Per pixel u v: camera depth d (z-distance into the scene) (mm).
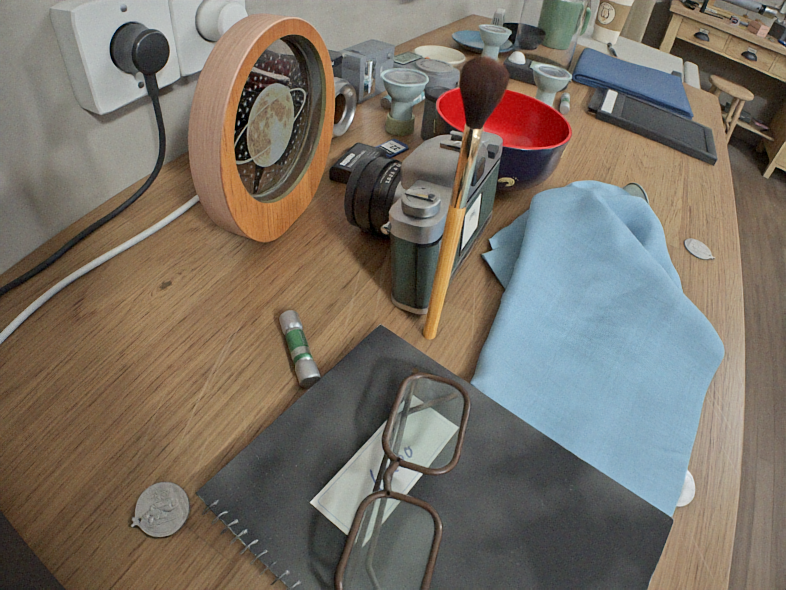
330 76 331
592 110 575
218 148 242
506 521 209
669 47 2316
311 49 297
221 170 250
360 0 558
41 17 246
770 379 1356
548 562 196
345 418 241
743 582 904
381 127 487
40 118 282
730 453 249
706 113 660
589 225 320
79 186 340
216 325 289
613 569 193
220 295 306
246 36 234
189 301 300
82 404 240
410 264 276
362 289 321
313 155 355
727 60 2552
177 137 414
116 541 192
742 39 2058
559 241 327
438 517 189
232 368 268
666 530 206
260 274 323
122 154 366
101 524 196
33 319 276
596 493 220
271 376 267
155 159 402
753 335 1494
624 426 259
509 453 234
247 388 260
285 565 188
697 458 247
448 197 273
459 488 219
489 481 223
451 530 205
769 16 2138
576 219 325
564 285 320
